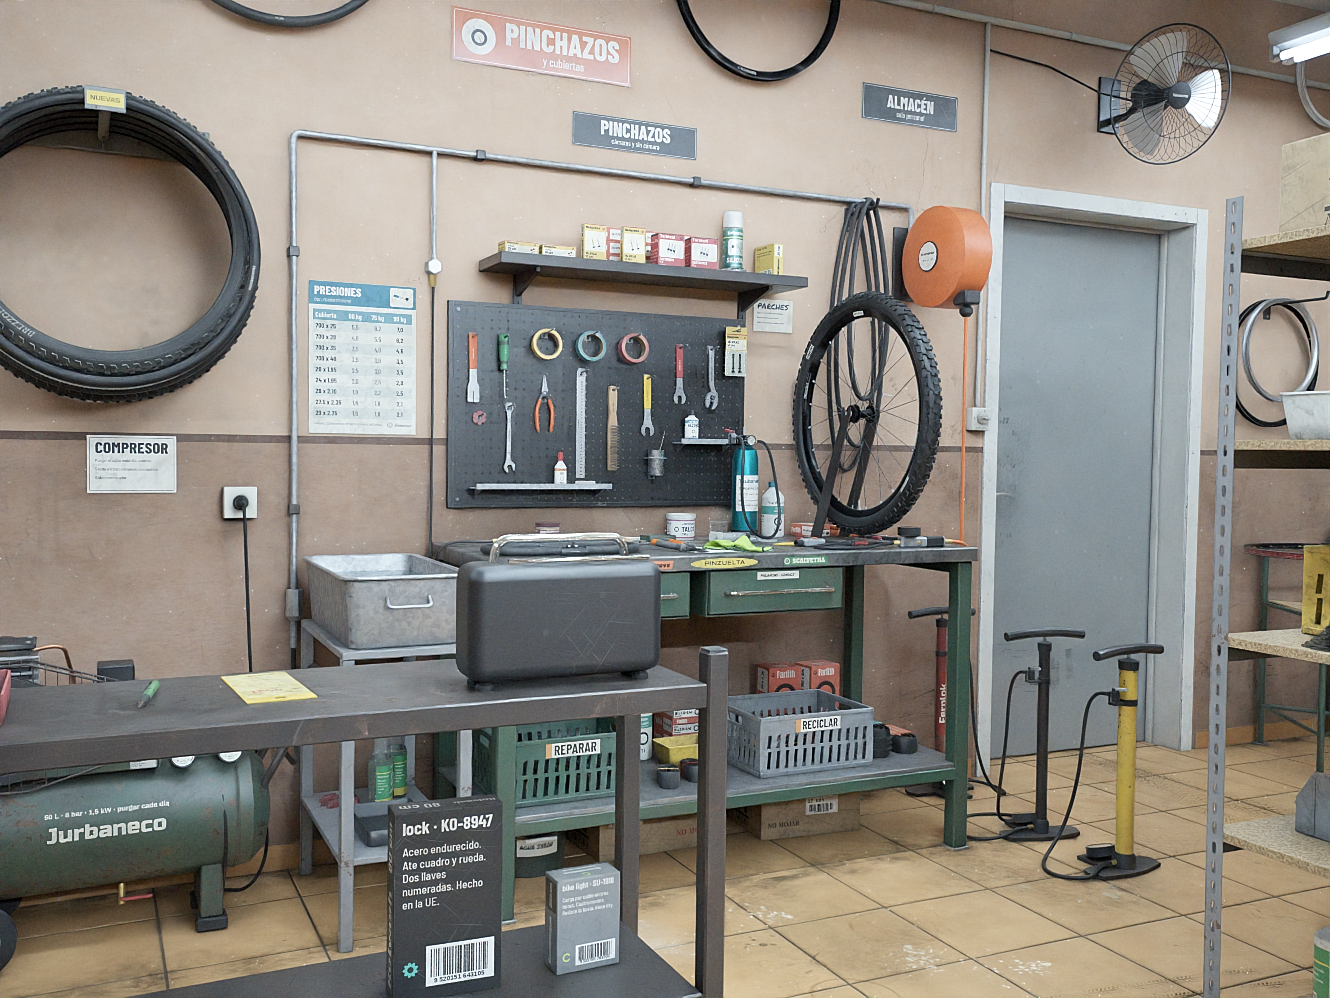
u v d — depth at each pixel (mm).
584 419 3691
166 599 3223
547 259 3409
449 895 1548
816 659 4115
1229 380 2285
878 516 3550
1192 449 4826
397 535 3480
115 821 2812
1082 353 4777
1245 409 4887
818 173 4037
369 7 3386
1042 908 3168
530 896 3194
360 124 3388
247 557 3175
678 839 3580
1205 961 2346
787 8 3959
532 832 3029
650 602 1561
